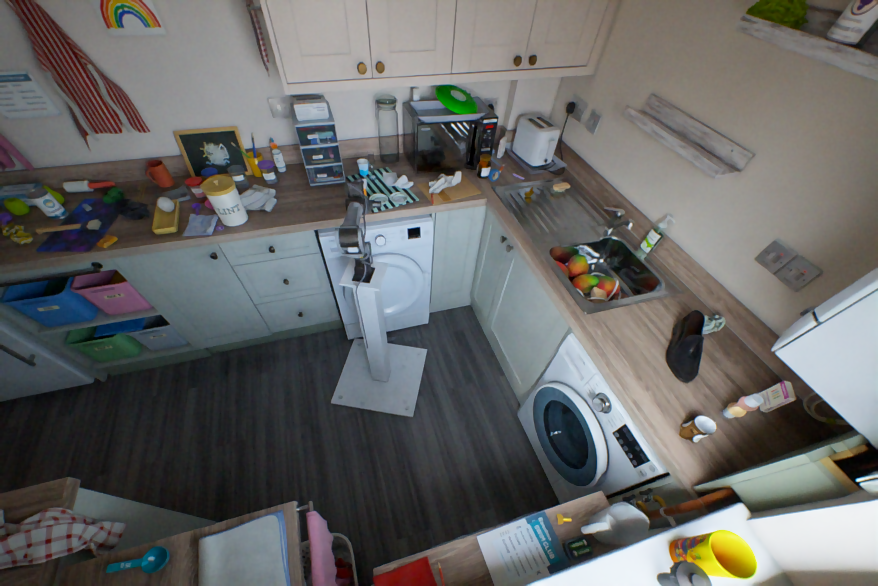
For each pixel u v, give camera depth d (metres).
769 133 1.066
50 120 1.463
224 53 1.448
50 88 1.386
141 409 1.980
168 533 1.232
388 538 1.650
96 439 1.871
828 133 0.944
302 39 1.250
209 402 2.021
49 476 1.753
